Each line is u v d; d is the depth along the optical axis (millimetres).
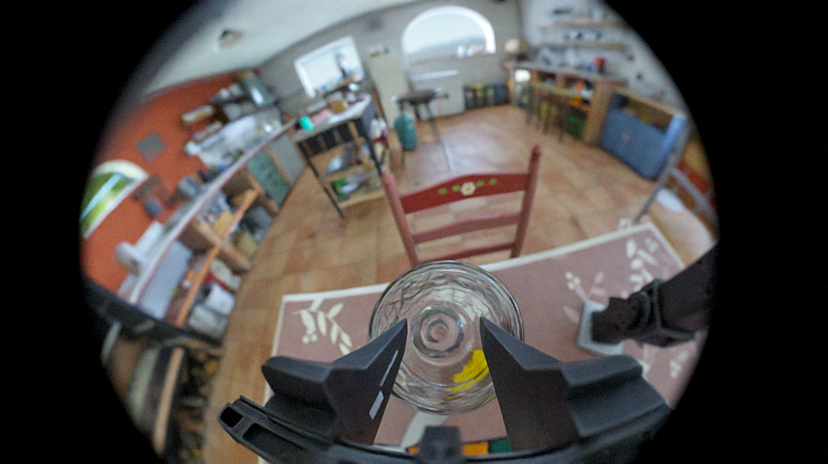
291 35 1858
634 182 1143
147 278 709
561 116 2017
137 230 893
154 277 1021
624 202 1066
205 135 1565
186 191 1347
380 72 2567
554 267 302
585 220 1109
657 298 94
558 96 1713
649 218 886
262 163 2172
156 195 1093
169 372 676
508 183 390
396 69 2539
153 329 589
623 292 223
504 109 3033
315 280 1451
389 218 1682
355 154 1677
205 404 855
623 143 1225
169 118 1108
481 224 479
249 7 747
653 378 119
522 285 305
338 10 1622
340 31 2249
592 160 1503
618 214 1028
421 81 2720
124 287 708
